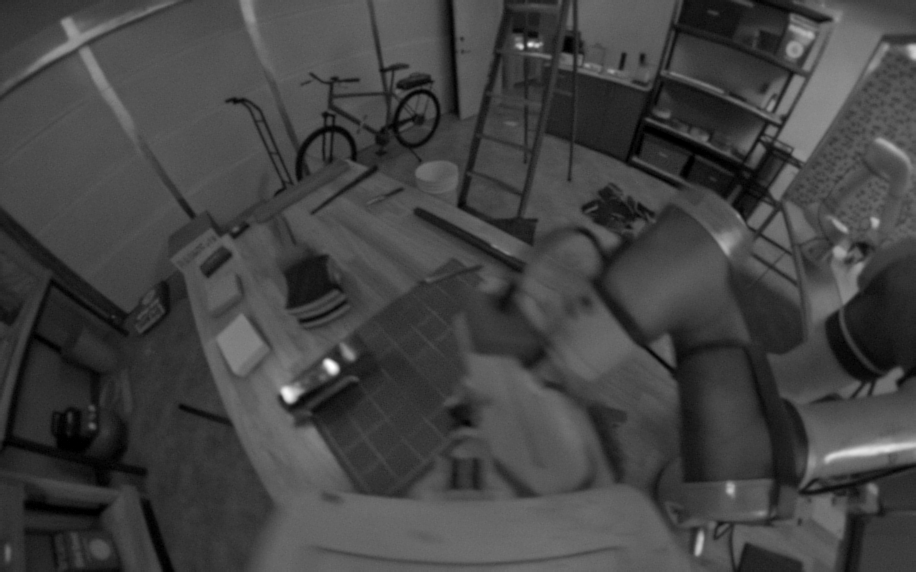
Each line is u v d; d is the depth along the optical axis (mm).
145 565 558
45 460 613
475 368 238
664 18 1661
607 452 138
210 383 1357
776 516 72
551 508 114
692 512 106
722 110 1851
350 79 1631
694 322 143
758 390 112
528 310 235
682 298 129
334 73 2226
